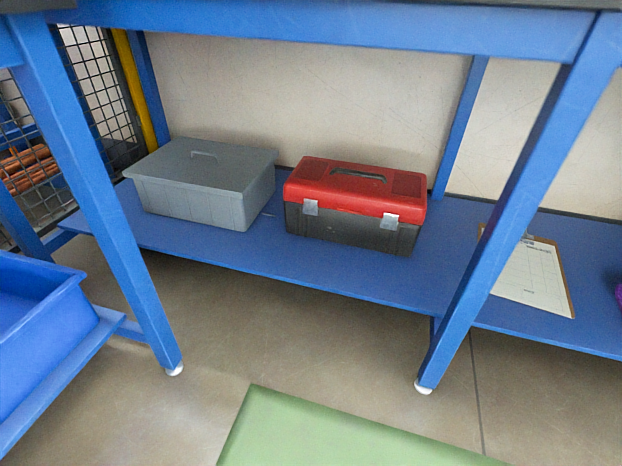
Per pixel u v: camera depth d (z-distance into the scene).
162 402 0.767
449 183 1.222
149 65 1.209
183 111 1.358
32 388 0.613
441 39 0.366
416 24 0.364
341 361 0.859
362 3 0.366
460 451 0.698
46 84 0.385
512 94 0.995
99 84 1.393
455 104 1.056
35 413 0.589
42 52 0.374
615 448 0.715
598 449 0.712
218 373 0.825
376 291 0.834
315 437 0.712
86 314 0.699
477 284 0.550
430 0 0.322
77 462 0.670
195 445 0.699
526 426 0.745
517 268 0.909
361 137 1.211
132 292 0.617
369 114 1.152
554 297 0.829
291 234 1.009
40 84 0.380
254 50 1.130
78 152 0.442
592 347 0.722
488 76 0.984
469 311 0.592
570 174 1.085
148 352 0.866
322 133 1.245
